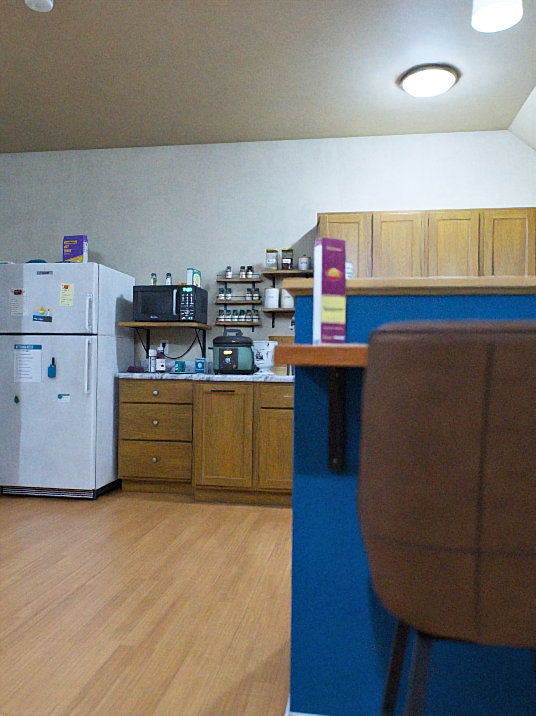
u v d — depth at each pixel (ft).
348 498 4.819
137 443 14.134
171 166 15.598
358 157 14.830
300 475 4.883
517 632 2.593
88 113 13.647
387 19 9.776
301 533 4.877
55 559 9.481
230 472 13.173
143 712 5.377
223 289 15.208
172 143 15.449
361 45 10.583
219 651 6.532
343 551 4.822
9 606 7.650
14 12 9.720
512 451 2.455
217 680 5.935
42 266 13.423
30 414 13.435
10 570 8.958
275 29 10.113
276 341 13.347
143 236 15.702
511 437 2.444
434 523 2.588
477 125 14.032
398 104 12.959
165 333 15.581
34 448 13.412
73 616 7.376
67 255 14.788
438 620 2.666
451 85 11.756
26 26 10.123
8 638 6.770
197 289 14.189
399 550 2.672
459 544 2.573
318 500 4.858
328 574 4.839
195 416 13.361
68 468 13.278
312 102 12.917
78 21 9.953
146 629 7.045
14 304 13.522
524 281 4.506
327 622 4.837
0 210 16.363
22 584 8.406
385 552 2.734
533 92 12.258
